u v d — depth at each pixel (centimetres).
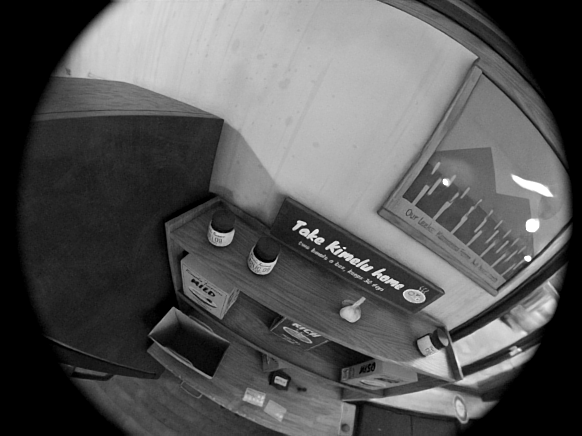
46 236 11.2
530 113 15.0
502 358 44.7
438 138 25.1
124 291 29.6
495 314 32.4
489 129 20.7
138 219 27.3
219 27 28.5
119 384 60.5
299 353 49.1
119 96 22.3
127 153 19.3
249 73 32.5
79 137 11.8
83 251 17.5
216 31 29.2
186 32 30.7
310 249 43.0
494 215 26.1
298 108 33.2
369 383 39.9
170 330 50.0
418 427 70.7
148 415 55.7
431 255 36.4
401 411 82.8
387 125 29.0
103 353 25.8
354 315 32.5
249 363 59.7
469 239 30.4
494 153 21.9
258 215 48.8
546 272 22.4
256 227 48.3
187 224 37.5
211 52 32.1
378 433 64.4
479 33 13.8
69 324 16.1
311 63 28.1
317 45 26.0
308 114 33.1
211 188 50.7
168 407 66.1
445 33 17.0
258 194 45.8
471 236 30.0
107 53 40.9
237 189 47.5
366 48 23.6
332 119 32.1
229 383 49.7
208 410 76.0
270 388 53.6
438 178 28.7
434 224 32.6
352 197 37.8
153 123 20.8
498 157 21.8
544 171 17.5
